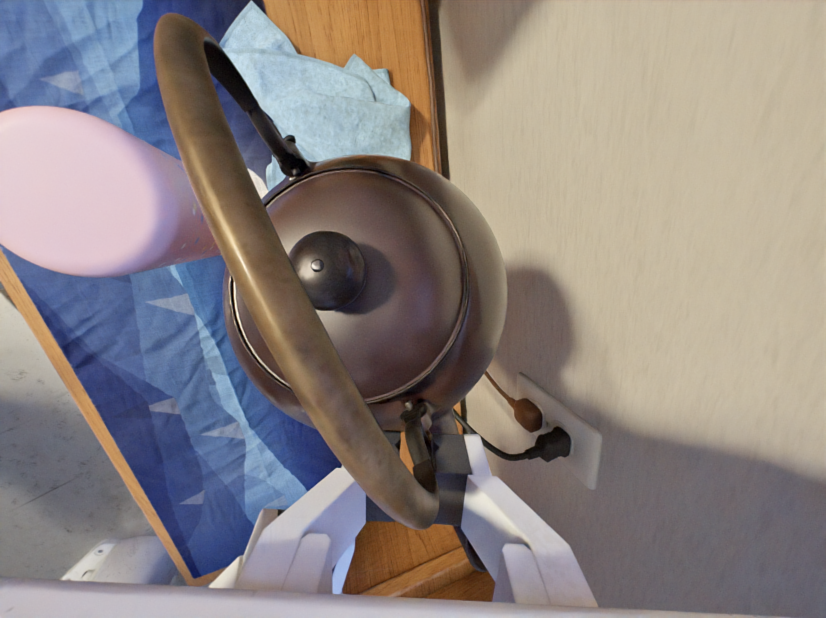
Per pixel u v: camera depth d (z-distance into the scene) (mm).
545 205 253
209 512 431
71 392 336
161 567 587
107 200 118
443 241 92
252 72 289
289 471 453
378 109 320
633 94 169
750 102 126
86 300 315
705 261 153
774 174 124
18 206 110
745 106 128
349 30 319
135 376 350
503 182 302
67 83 266
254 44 296
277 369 93
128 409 358
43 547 547
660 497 206
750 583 164
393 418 107
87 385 338
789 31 113
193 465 403
